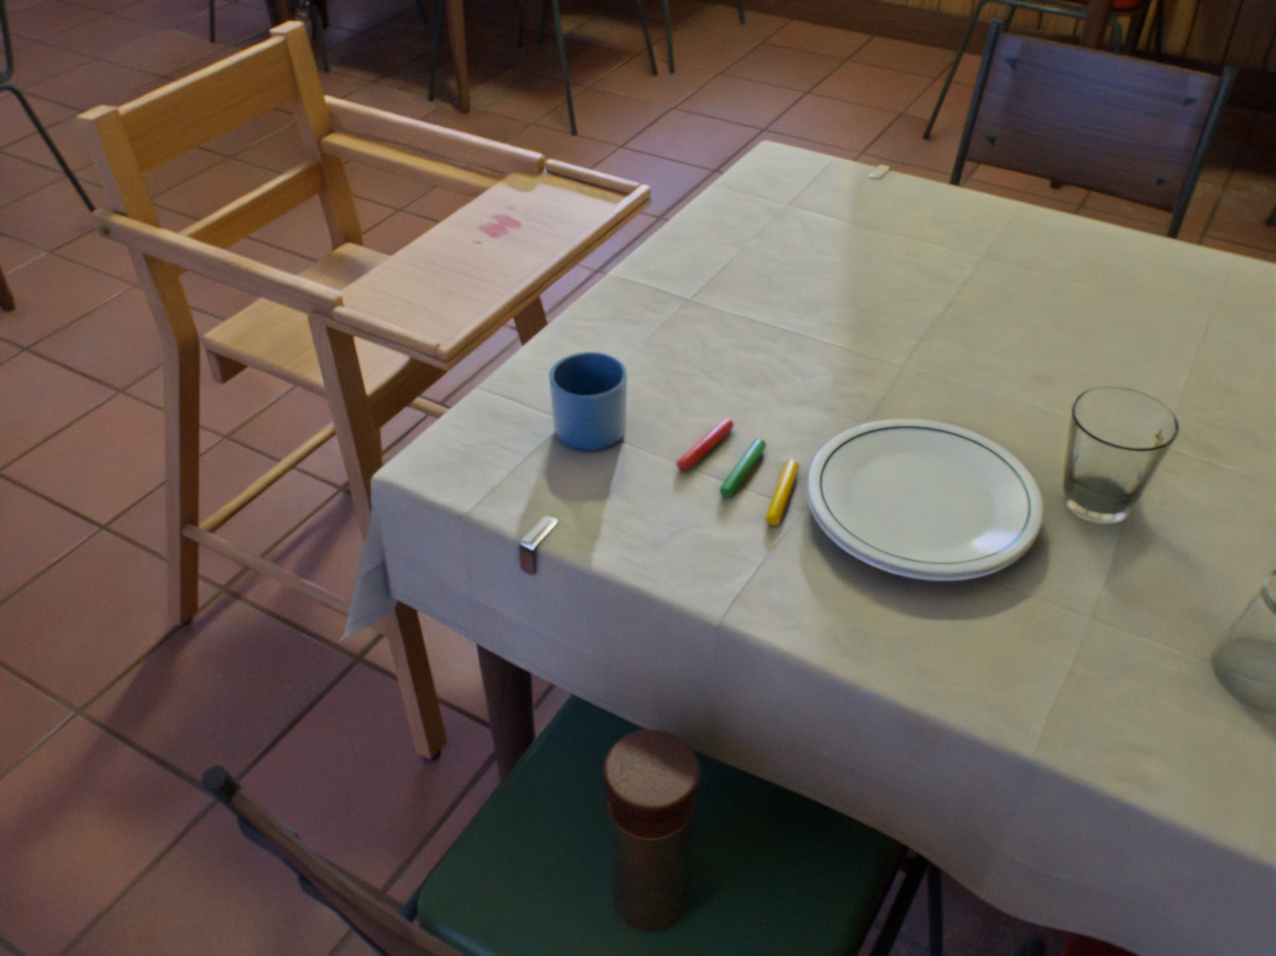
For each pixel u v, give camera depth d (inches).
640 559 38.77
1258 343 48.06
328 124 66.35
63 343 100.76
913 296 50.89
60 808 65.81
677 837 37.40
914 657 35.53
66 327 102.64
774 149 61.85
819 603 37.23
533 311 66.68
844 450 41.61
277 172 125.05
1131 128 66.26
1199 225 115.29
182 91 57.78
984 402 45.13
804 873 42.69
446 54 149.66
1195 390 45.64
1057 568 38.36
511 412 44.82
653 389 45.88
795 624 36.57
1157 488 41.31
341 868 62.99
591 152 128.17
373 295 52.36
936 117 128.51
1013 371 46.67
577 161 126.55
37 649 74.73
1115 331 48.77
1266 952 31.59
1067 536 39.49
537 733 69.55
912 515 39.46
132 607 77.40
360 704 71.27
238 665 73.64
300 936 60.00
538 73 144.91
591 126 133.19
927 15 148.62
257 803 29.15
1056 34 142.05
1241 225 115.26
